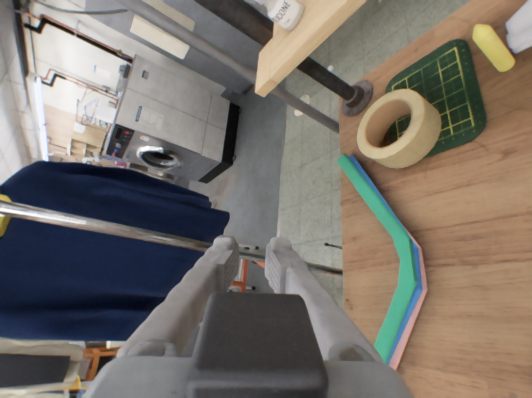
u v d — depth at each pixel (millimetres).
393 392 82
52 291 837
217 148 3261
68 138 5669
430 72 447
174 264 1032
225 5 408
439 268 364
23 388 2289
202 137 3183
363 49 1949
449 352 331
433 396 333
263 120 2958
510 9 375
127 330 888
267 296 90
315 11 347
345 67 2060
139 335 118
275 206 2341
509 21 338
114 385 80
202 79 3874
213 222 1198
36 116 3902
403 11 1736
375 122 470
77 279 857
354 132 555
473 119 375
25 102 4248
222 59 504
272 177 2503
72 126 5243
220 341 69
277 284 195
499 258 316
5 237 800
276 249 210
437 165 401
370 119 463
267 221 2382
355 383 85
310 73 504
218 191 3480
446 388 324
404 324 364
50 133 5542
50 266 831
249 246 2359
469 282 333
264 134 2854
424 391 342
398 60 511
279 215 2254
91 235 912
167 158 3538
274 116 2778
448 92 413
